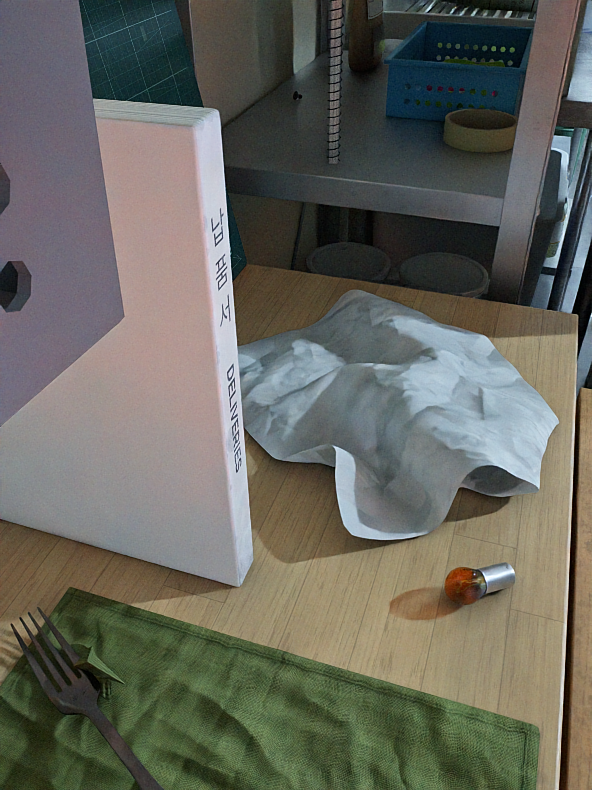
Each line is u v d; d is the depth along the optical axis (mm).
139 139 272
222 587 439
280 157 778
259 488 506
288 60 1056
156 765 352
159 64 610
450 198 701
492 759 352
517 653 400
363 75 1056
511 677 389
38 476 436
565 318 682
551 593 432
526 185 666
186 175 275
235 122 880
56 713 374
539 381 603
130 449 389
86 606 428
